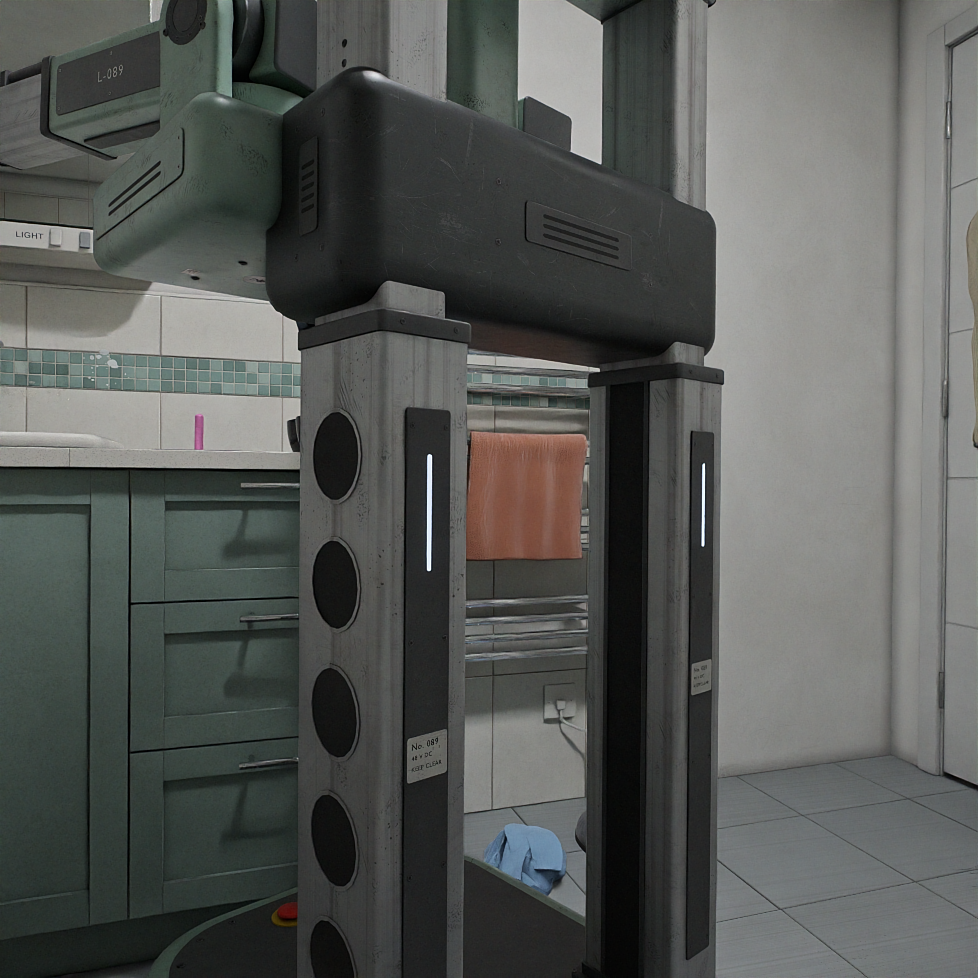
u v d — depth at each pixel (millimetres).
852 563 2296
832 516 2271
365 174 544
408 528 552
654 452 795
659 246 765
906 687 2296
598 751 850
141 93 804
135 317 1663
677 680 778
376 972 545
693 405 789
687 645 787
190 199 582
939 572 2178
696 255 807
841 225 2271
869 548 2316
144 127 852
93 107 844
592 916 856
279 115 609
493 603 1829
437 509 569
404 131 561
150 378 1673
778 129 2197
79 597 1239
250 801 1326
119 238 698
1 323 1583
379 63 559
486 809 1928
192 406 1701
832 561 2273
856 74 2283
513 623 1852
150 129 857
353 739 565
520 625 1952
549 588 1976
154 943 1323
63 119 870
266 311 1749
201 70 696
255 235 640
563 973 874
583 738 2011
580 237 686
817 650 2259
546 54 1969
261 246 670
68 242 1506
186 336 1696
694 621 791
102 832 1246
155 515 1266
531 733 1964
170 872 1286
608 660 839
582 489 1893
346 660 572
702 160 821
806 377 2236
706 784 809
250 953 907
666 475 784
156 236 654
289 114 600
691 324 802
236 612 1308
